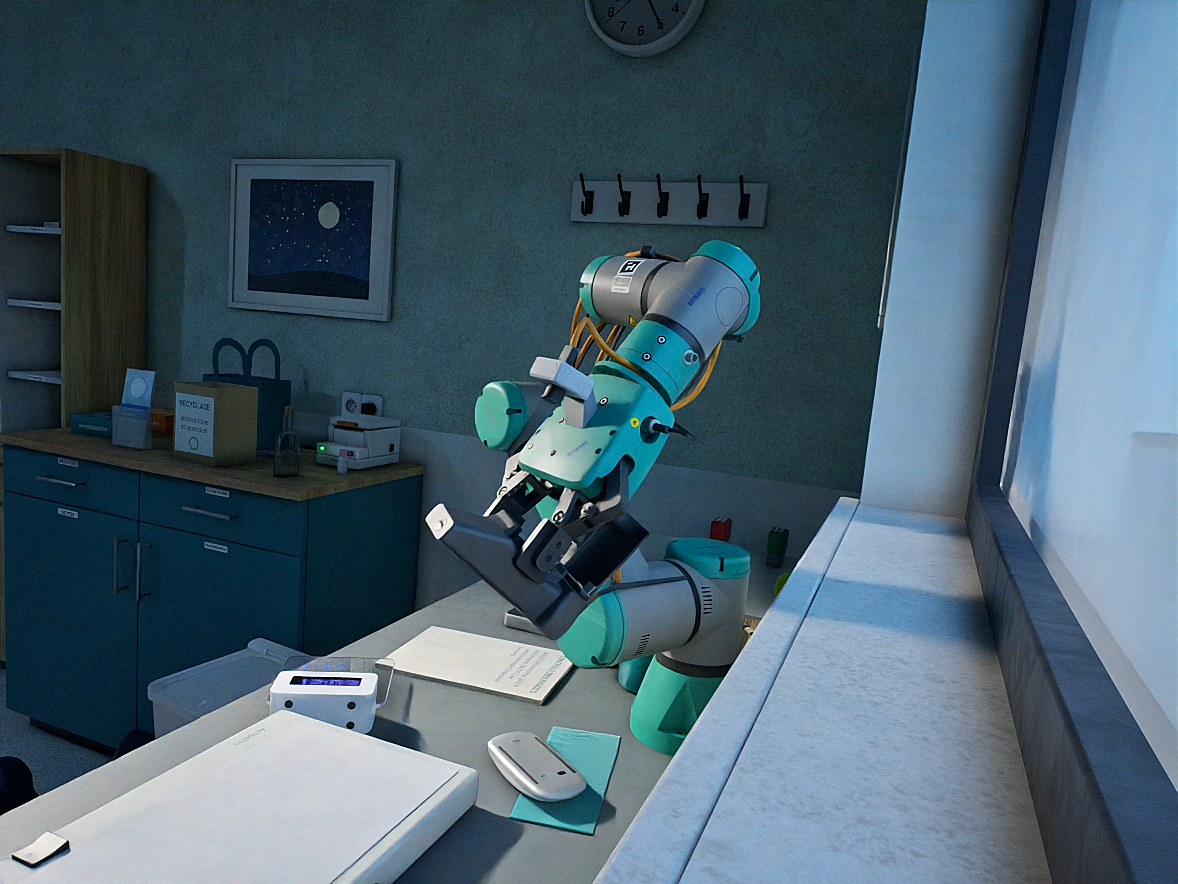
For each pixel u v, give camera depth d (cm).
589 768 80.3
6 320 263.1
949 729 38.1
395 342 240.5
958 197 87.8
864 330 191.5
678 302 66.6
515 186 221.3
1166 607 27.8
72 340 253.0
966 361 89.0
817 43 189.3
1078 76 69.1
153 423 256.8
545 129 216.5
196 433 211.9
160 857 57.2
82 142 280.2
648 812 29.3
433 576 243.4
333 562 207.2
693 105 201.3
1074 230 59.3
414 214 233.9
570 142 214.2
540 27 214.3
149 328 276.8
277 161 248.2
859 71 186.6
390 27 231.0
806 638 48.5
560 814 72.3
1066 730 28.5
